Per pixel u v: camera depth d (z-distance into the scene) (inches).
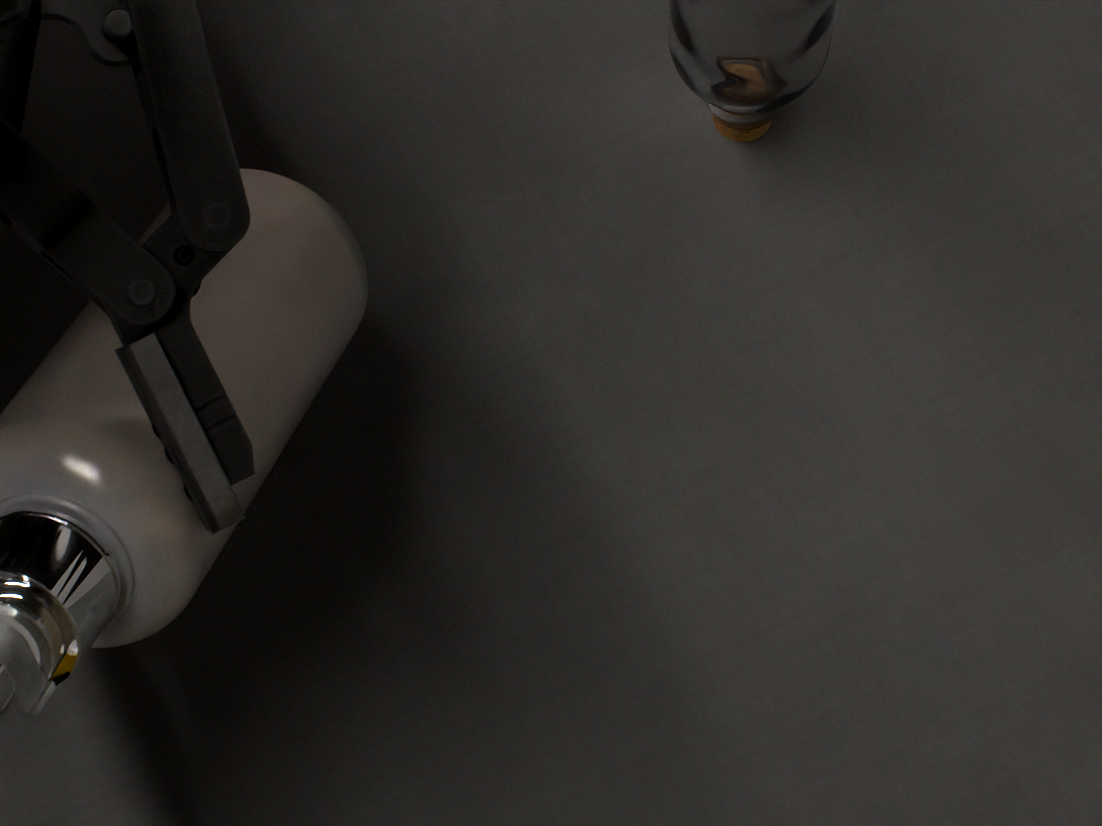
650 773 25.14
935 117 28.03
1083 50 28.34
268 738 25.35
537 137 28.01
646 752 25.22
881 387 26.75
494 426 26.65
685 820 24.94
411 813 25.02
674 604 25.83
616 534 26.14
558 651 25.66
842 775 25.09
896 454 26.44
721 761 25.17
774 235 27.48
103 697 25.54
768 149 27.90
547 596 25.89
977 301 27.12
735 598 25.85
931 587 25.86
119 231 19.39
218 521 19.62
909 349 26.91
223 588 25.98
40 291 27.37
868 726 25.29
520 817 24.98
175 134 19.47
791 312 27.11
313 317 22.62
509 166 27.87
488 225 27.59
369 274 27.38
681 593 25.88
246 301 21.96
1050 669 25.49
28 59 19.42
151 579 20.17
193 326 21.40
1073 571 25.90
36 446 19.98
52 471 19.91
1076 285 27.18
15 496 20.00
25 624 19.18
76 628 19.35
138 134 28.11
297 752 25.28
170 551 20.12
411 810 25.03
